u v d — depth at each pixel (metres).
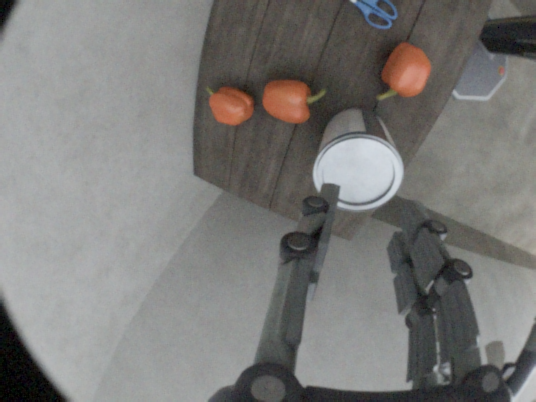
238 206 0.828
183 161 0.464
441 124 1.060
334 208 0.109
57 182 0.116
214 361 0.331
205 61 0.356
